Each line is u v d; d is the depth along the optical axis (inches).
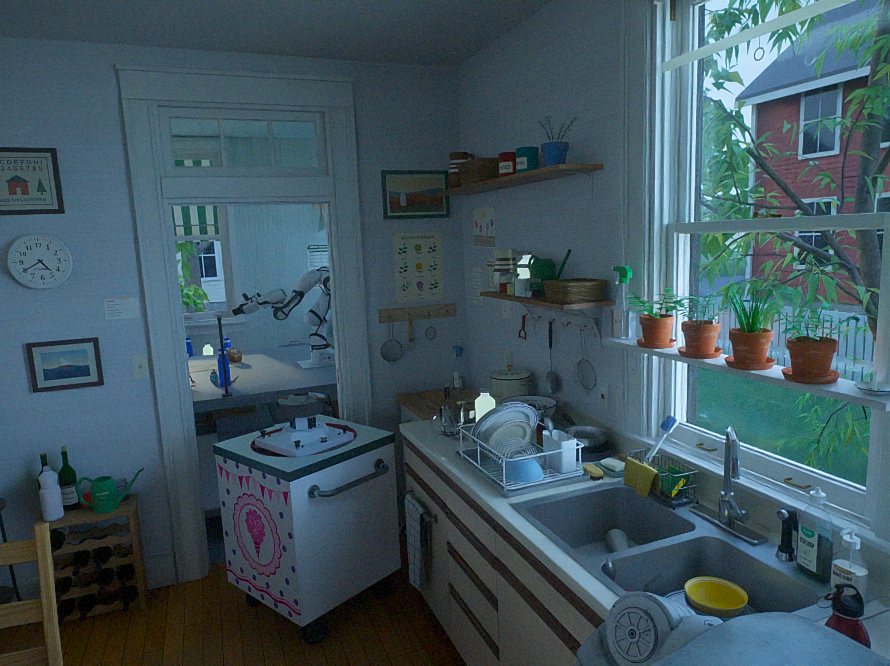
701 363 71.05
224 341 210.11
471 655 93.63
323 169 133.32
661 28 80.72
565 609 65.51
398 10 103.62
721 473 75.48
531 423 95.36
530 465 84.01
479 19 109.52
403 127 136.94
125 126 116.11
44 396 117.95
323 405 114.72
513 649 78.99
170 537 129.90
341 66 130.33
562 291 92.28
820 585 58.82
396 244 139.77
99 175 116.58
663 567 67.70
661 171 83.68
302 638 111.16
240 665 104.68
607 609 56.75
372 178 135.86
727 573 68.02
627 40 84.42
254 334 229.63
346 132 131.80
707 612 60.33
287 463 103.65
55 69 111.87
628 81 85.20
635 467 79.67
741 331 66.71
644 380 88.47
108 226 118.22
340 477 108.32
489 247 132.89
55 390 118.51
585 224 99.32
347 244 135.00
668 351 77.26
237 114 125.58
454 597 98.41
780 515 62.99
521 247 119.81
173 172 122.63
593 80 93.83
